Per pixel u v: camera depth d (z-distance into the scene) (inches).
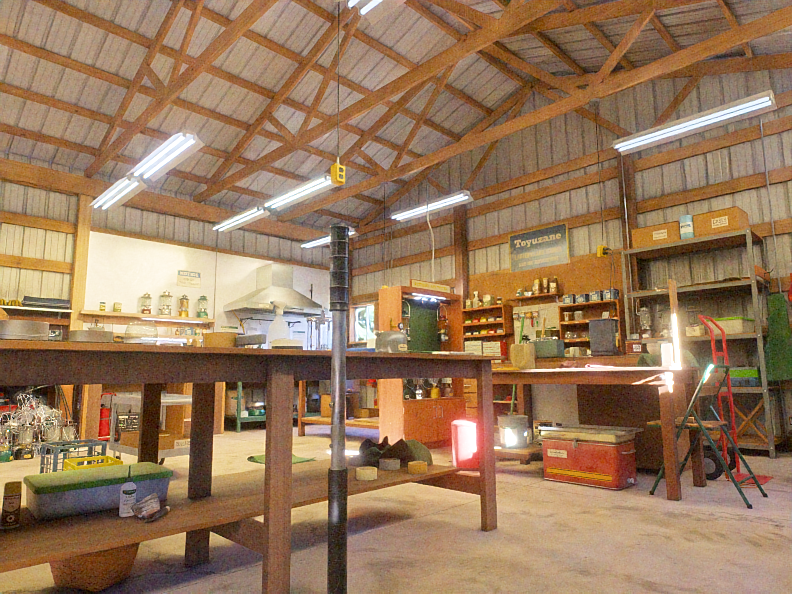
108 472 83.72
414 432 204.26
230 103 257.70
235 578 78.56
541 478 150.82
